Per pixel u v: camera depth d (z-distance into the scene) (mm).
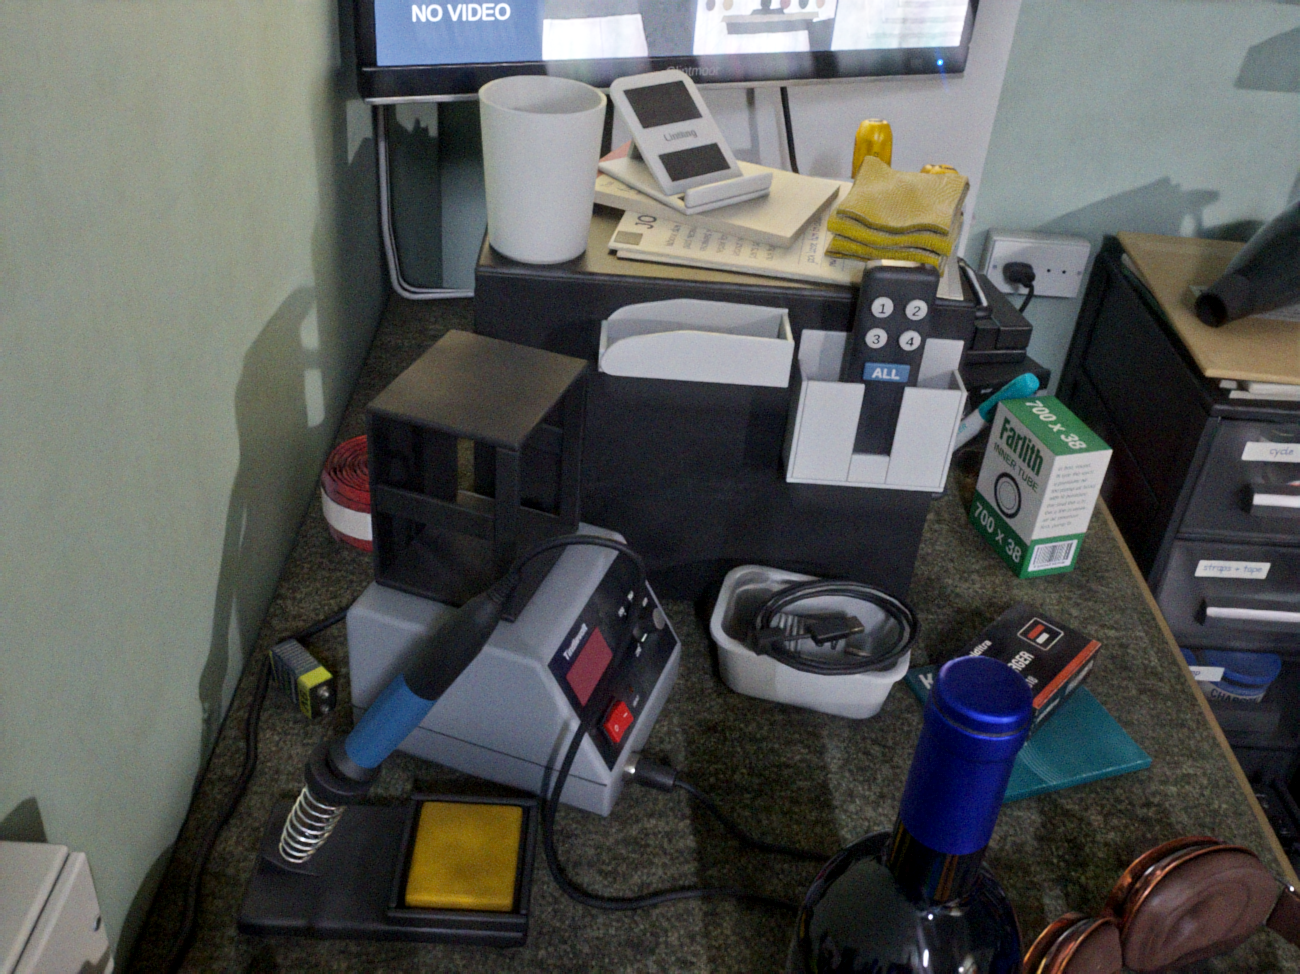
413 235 1332
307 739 731
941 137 1181
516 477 617
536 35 953
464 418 621
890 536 825
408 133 1259
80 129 493
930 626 860
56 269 480
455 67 941
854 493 806
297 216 840
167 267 600
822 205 814
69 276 492
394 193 1201
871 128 978
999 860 698
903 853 395
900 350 721
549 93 734
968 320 739
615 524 819
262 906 617
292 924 612
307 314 885
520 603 676
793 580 814
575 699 666
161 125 580
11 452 453
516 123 679
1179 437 1316
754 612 769
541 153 687
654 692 734
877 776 742
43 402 476
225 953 612
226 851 662
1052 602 893
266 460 801
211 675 713
